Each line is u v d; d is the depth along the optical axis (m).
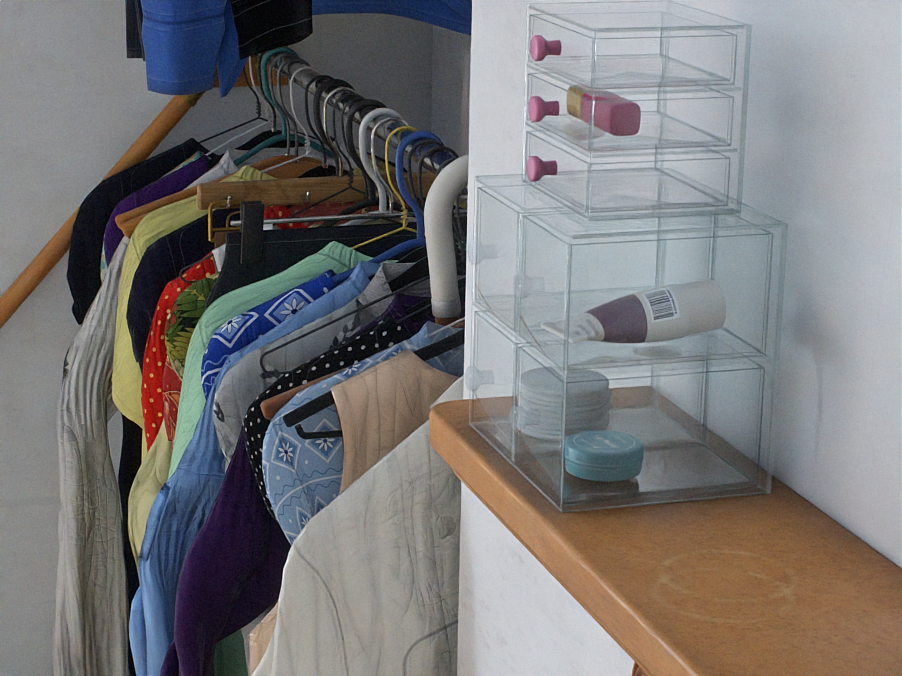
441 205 1.970
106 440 2.783
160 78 2.411
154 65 2.411
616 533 1.183
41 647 3.057
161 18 2.388
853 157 1.169
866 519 1.181
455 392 1.890
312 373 2.014
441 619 1.941
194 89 2.422
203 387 2.184
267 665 1.907
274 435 1.947
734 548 1.165
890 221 1.135
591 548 1.161
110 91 2.881
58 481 3.001
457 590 1.944
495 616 1.805
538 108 1.228
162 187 2.753
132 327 2.547
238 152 2.742
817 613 1.082
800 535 1.186
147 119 2.906
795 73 1.227
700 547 1.166
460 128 2.909
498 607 1.796
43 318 2.934
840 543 1.176
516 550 1.743
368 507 1.892
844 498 1.204
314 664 1.918
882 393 1.155
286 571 1.887
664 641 1.048
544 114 1.232
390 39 2.981
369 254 2.298
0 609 3.023
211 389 2.160
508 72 1.687
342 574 1.901
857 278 1.173
